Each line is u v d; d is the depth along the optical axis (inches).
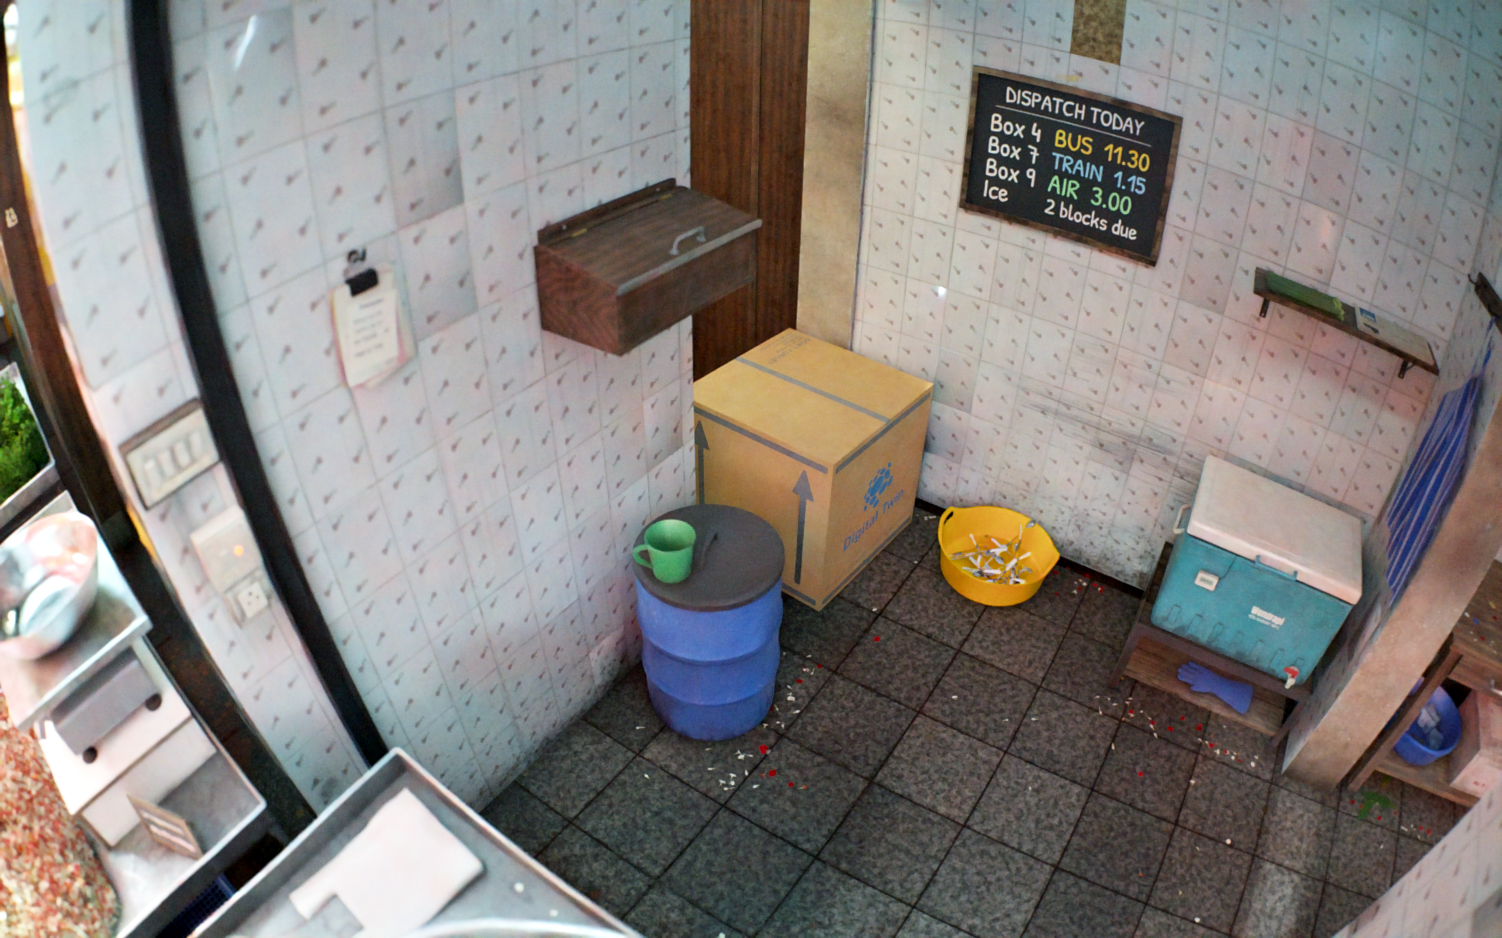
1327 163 69.24
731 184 119.00
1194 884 73.92
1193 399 94.52
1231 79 71.55
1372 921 39.58
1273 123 71.14
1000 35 85.12
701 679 85.03
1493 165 54.37
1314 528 80.25
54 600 42.21
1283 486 86.86
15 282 79.27
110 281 33.71
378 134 46.38
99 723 40.37
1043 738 92.37
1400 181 64.07
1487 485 54.03
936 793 86.75
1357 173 67.33
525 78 54.72
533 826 81.94
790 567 108.99
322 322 48.59
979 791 86.75
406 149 48.85
